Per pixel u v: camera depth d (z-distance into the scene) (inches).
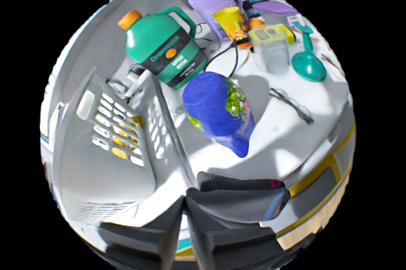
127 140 12.91
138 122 17.56
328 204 3.54
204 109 6.79
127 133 13.63
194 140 12.33
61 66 9.99
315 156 11.94
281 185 7.01
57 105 22.42
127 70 29.51
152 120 17.33
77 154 6.12
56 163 3.67
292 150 7.47
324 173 21.73
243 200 5.52
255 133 9.45
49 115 14.54
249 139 9.50
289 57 9.48
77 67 20.42
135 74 29.07
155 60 12.17
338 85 5.53
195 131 12.64
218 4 9.94
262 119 9.48
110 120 11.85
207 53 16.44
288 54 9.62
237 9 9.52
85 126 8.05
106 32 18.68
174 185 11.74
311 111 7.28
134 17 8.14
